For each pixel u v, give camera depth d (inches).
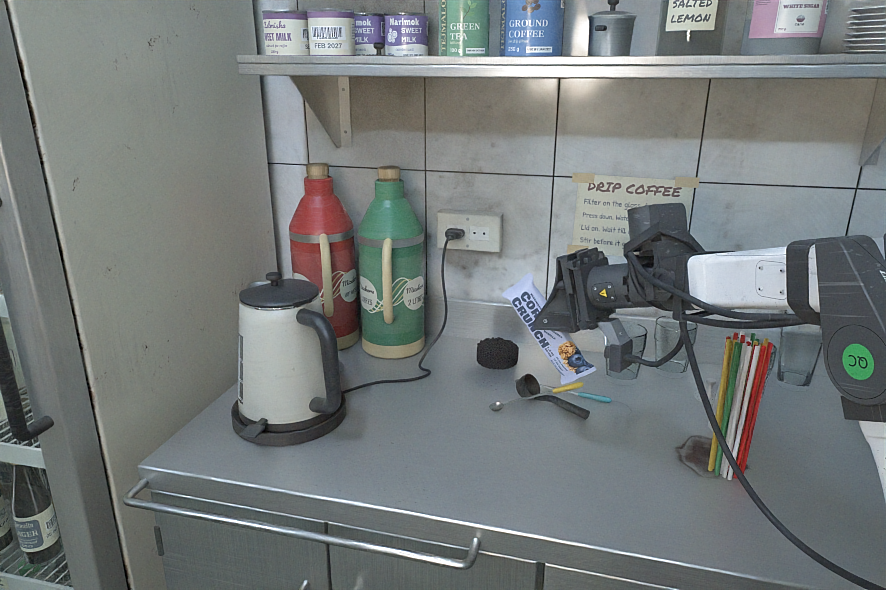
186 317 44.08
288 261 56.93
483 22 40.03
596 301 32.69
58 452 35.80
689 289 26.95
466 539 33.11
